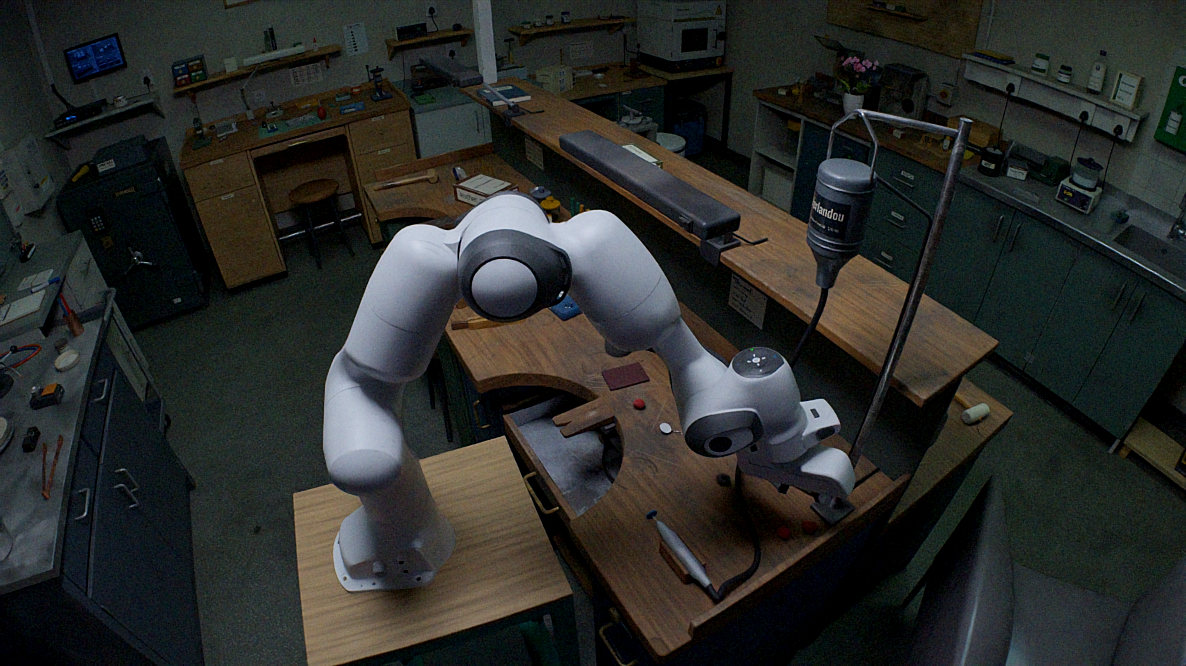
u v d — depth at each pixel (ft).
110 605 3.753
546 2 13.232
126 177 8.708
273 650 5.413
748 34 13.695
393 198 7.325
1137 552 5.608
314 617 2.809
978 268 8.462
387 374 2.292
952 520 6.516
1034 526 6.246
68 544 3.517
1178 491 6.210
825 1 11.314
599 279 2.183
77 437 4.181
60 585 3.173
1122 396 6.637
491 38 7.376
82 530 3.821
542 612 2.999
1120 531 5.918
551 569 3.100
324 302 10.890
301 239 13.061
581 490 4.557
